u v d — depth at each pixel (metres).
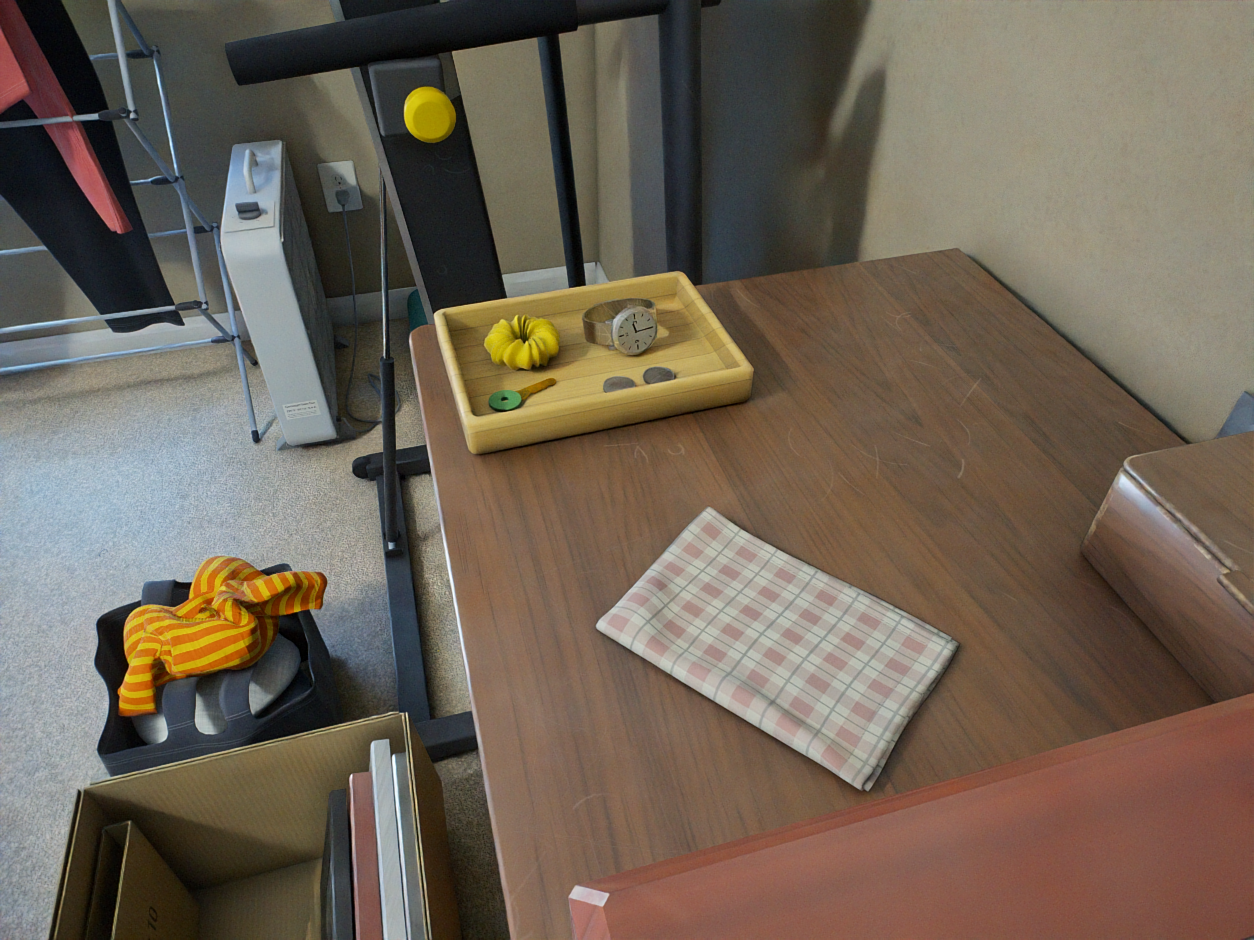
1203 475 0.472
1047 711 0.449
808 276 0.777
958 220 0.844
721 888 0.089
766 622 0.485
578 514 0.554
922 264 0.793
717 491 0.570
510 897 0.380
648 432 0.615
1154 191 0.621
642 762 0.427
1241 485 0.466
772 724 0.432
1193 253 0.600
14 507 1.828
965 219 0.833
